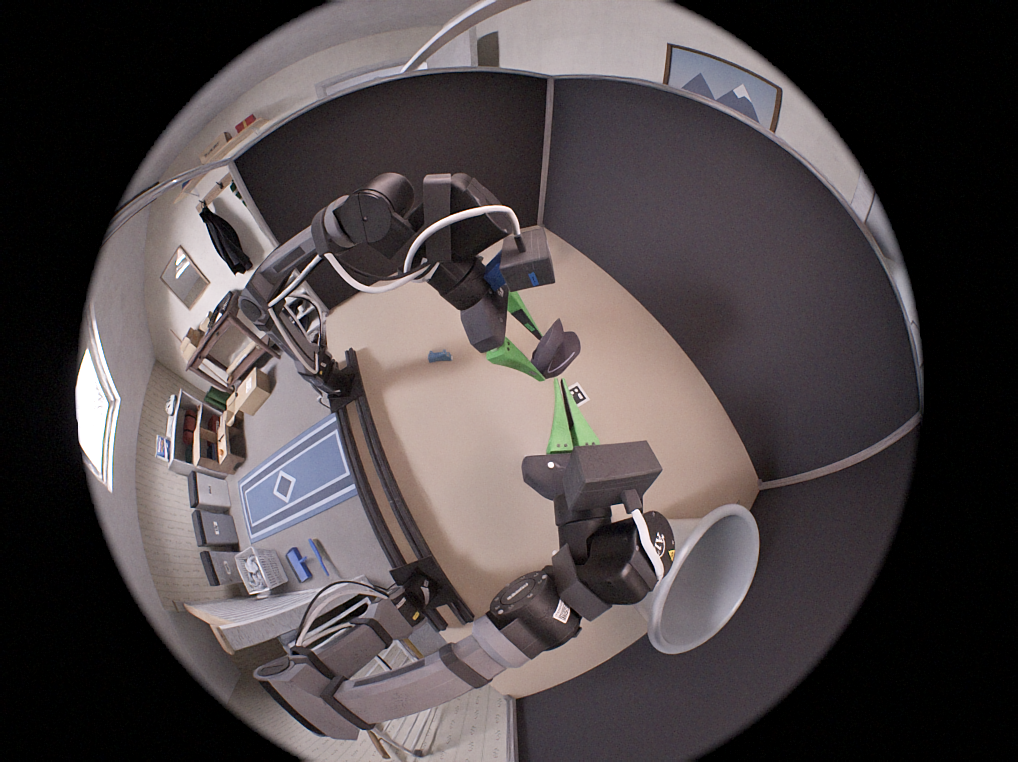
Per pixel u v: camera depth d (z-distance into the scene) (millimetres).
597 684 172
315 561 879
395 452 525
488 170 610
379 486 488
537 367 339
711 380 562
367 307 743
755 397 402
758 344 347
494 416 562
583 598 109
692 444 504
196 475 612
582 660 264
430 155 469
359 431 548
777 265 196
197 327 745
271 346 1640
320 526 995
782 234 137
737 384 461
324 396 1378
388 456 521
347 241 154
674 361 620
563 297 729
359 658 99
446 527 451
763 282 260
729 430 508
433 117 340
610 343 647
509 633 94
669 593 278
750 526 180
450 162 524
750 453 451
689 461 485
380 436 542
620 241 641
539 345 340
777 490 306
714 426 520
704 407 549
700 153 191
